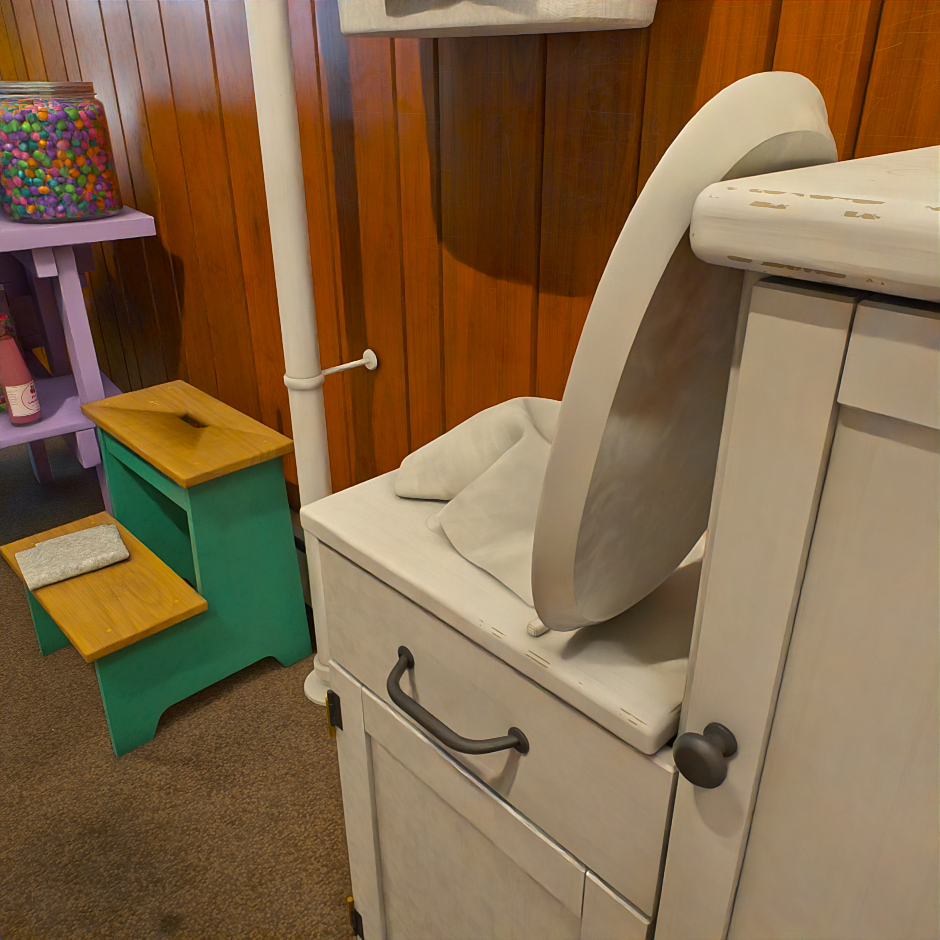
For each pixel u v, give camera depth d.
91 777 1.337
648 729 0.481
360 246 1.280
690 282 0.391
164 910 1.124
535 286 1.041
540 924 0.664
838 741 0.397
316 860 1.194
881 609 0.359
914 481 0.331
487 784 0.645
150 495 1.665
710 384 0.469
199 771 1.348
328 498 0.740
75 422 1.724
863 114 0.699
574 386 0.393
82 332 1.674
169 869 1.182
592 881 0.578
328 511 0.718
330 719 0.820
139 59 1.626
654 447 0.458
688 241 0.371
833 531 0.365
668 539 0.549
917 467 0.329
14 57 2.124
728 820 0.460
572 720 0.539
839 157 0.722
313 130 1.278
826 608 0.379
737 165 0.367
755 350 0.357
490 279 1.090
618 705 0.497
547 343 1.053
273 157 1.096
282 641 1.551
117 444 1.511
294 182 1.117
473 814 0.675
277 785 1.320
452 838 0.732
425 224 1.152
